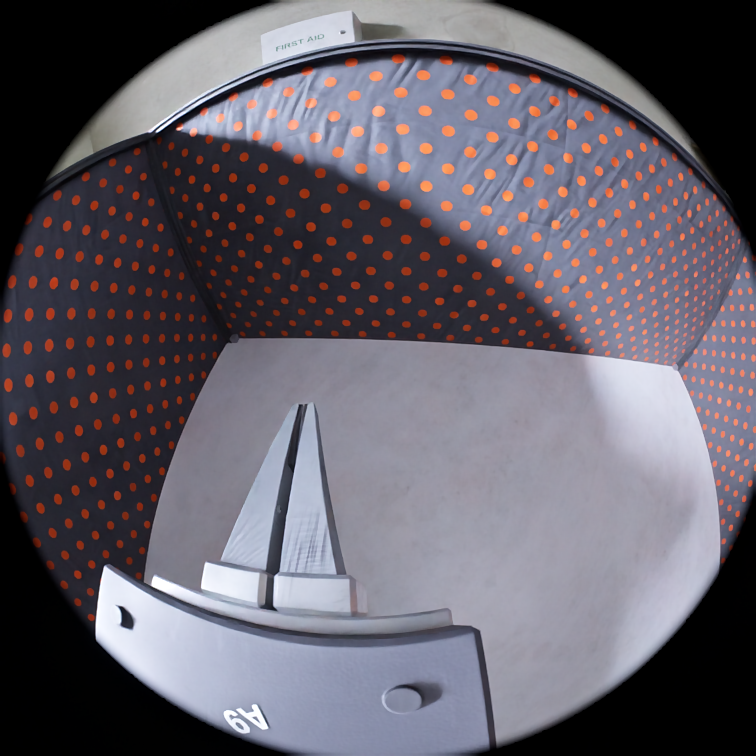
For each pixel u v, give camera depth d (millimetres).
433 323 551
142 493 327
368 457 437
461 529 350
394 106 227
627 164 182
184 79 292
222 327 593
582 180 249
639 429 400
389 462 430
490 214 349
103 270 227
